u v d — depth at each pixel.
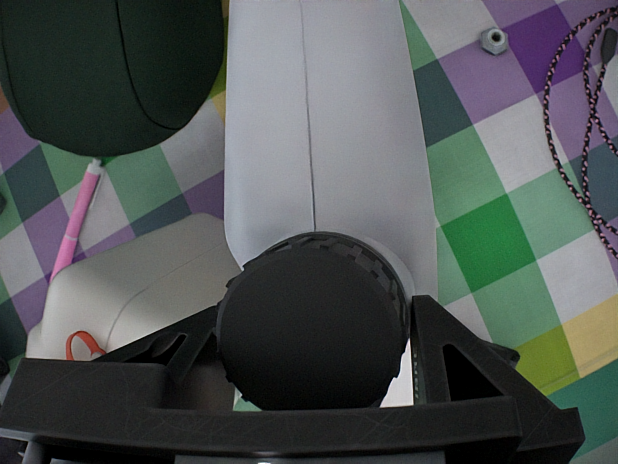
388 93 0.136
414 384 0.124
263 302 0.104
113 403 0.078
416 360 0.119
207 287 0.257
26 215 0.421
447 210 0.349
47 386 0.082
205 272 0.272
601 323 0.331
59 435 0.074
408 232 0.129
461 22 0.334
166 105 0.312
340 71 0.137
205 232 0.328
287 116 0.137
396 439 0.069
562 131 0.327
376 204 0.126
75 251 0.412
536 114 0.330
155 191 0.392
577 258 0.332
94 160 0.390
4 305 0.437
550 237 0.335
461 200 0.346
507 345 0.348
